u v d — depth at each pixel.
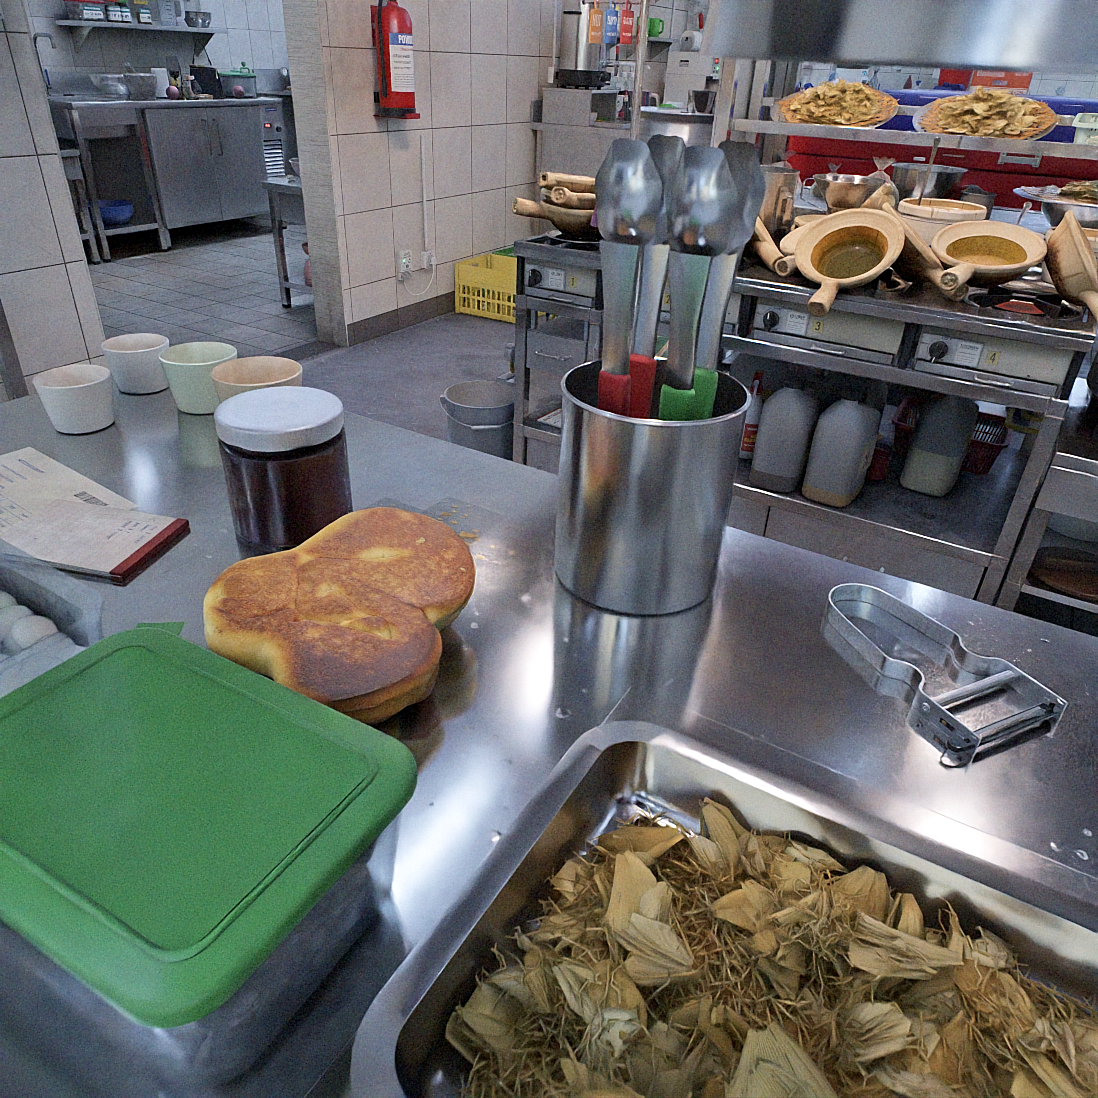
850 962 0.285
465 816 0.382
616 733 0.376
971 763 0.425
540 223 4.577
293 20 3.083
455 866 0.359
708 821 0.346
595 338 2.146
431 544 0.486
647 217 0.438
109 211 4.862
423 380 3.332
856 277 1.723
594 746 0.368
